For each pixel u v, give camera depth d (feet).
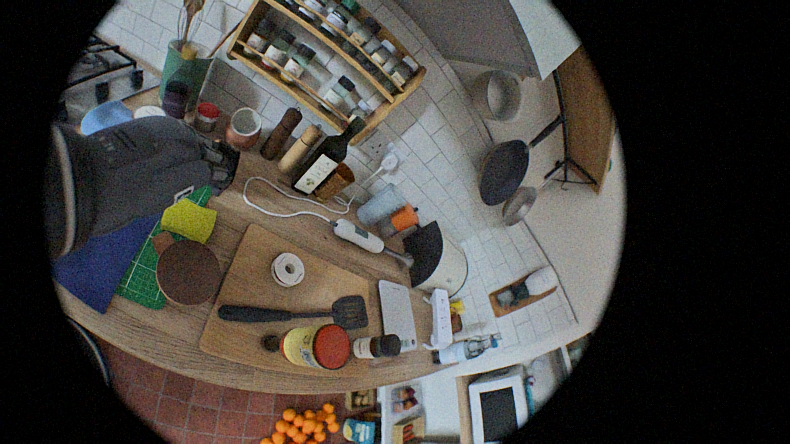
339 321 1.139
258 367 0.717
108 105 0.652
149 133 0.256
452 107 1.488
